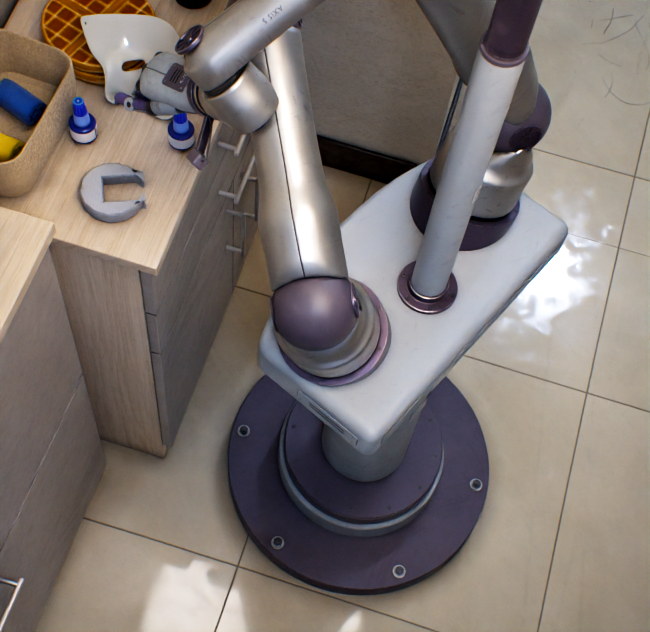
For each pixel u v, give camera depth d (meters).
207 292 2.221
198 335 2.266
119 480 2.391
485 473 2.406
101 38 1.789
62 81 1.700
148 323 1.872
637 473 2.484
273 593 2.309
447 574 2.353
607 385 2.573
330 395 1.622
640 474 2.483
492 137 1.346
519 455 2.482
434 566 2.309
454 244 1.557
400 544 2.324
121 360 2.032
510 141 1.622
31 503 1.887
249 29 1.365
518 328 2.622
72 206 1.725
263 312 2.592
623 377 2.585
